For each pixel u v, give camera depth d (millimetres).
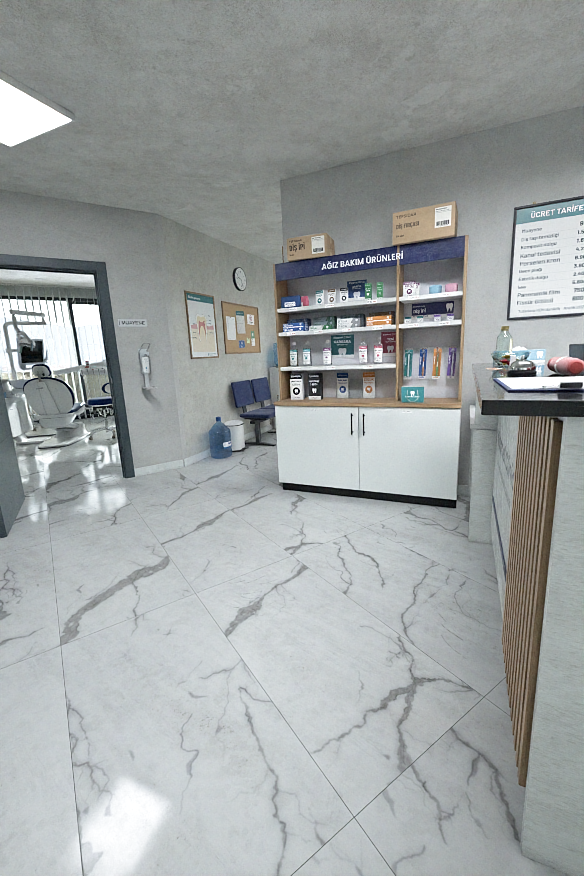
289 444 3246
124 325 3760
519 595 1063
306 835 969
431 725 1236
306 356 3211
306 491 3354
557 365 1165
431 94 2186
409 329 2989
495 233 2668
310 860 921
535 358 1947
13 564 2361
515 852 918
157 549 2464
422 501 2962
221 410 4939
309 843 953
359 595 1907
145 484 3763
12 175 2890
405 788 1062
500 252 2679
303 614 1788
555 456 763
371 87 2104
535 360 1949
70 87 1997
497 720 1242
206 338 4578
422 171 2764
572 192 2459
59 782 1119
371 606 1822
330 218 3085
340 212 3045
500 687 1361
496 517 1938
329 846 946
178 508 3122
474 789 1052
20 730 1284
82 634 1724
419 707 1299
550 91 2208
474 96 2221
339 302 3161
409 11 1640
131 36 1701
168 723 1284
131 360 3849
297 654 1552
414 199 2821
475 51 1881
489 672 1425
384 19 1674
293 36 1741
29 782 1122
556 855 876
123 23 1633
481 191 2649
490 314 2782
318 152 2764
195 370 4429
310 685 1405
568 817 846
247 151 2705
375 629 1671
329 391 3358
